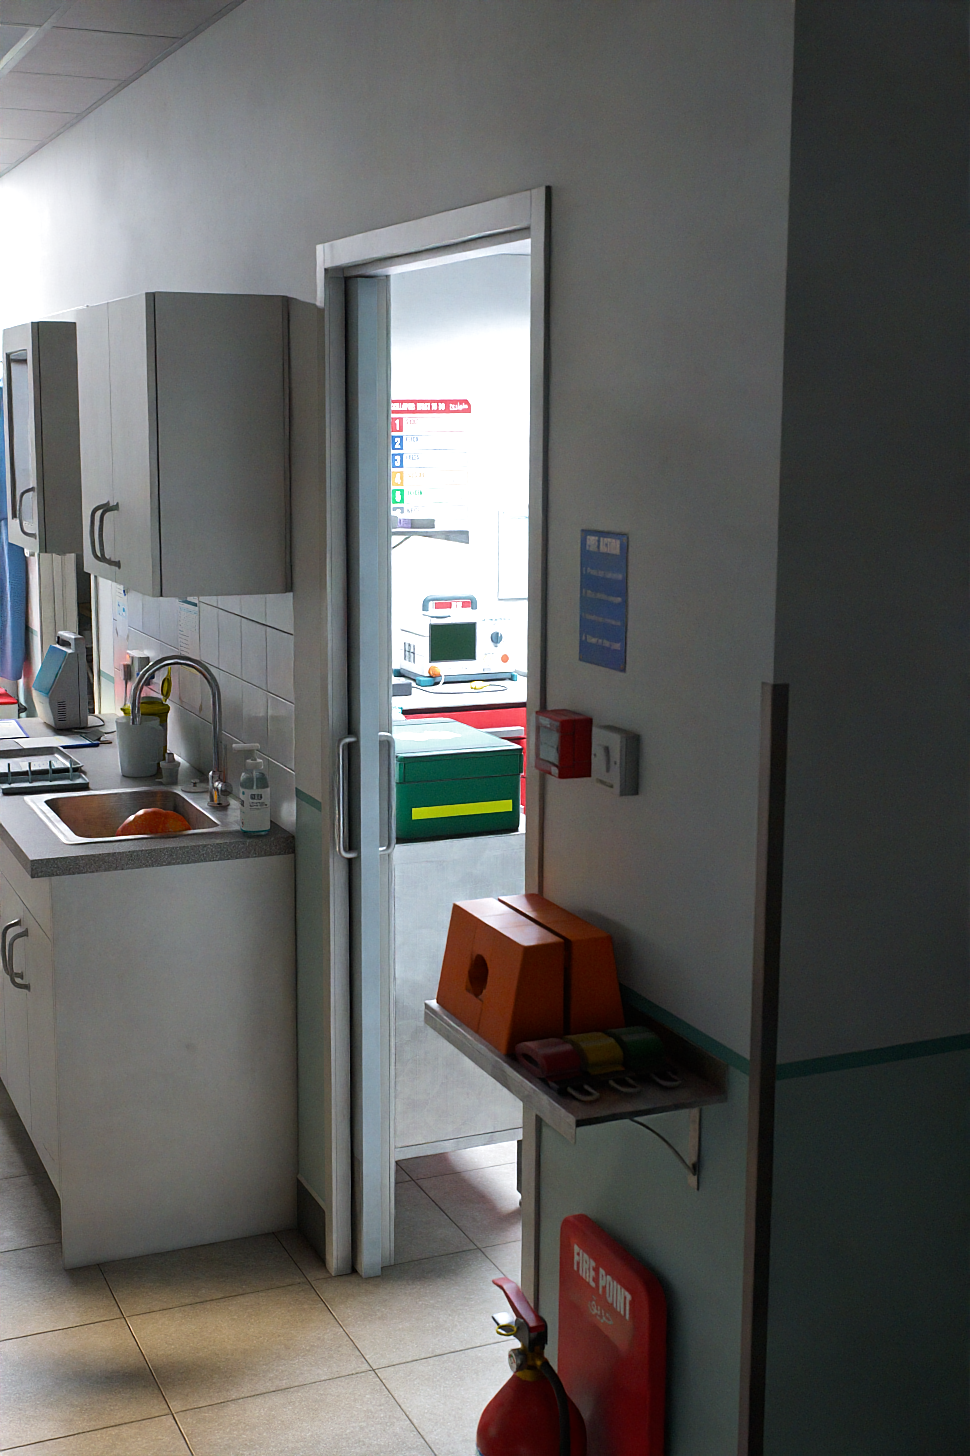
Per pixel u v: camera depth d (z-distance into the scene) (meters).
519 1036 2.459
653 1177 2.525
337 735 3.684
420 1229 4.098
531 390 2.704
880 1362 2.401
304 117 3.603
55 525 4.920
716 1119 2.355
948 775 2.296
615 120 2.437
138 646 5.227
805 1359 2.349
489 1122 4.138
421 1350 3.567
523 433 6.038
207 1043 3.945
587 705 2.621
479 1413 3.342
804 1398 2.358
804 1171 2.300
